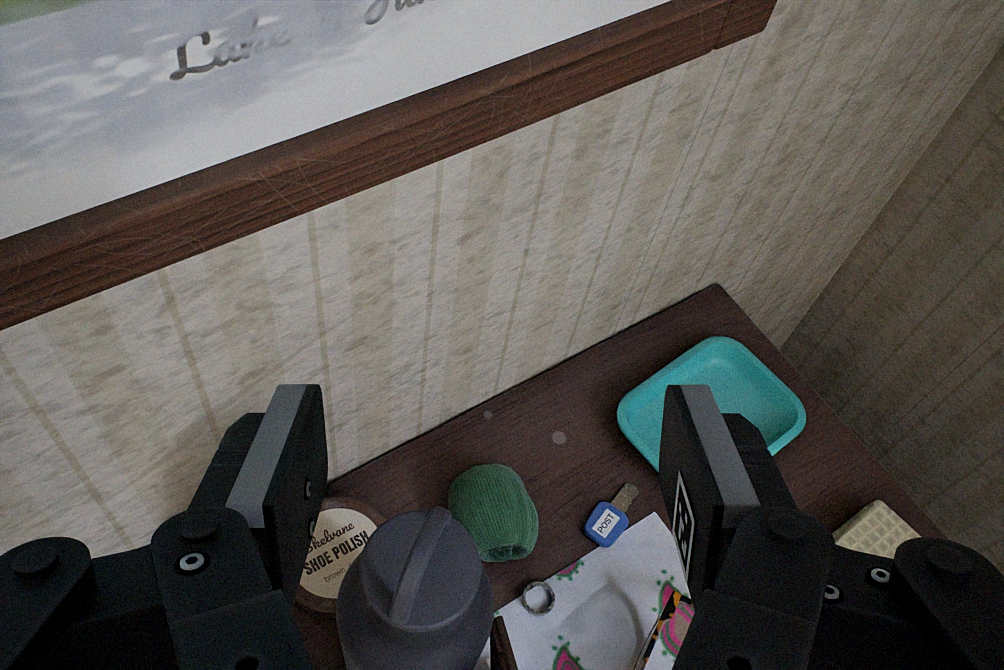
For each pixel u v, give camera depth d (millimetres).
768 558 117
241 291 418
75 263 316
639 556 639
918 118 745
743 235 730
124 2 261
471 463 663
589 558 634
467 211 472
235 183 329
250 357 465
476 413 685
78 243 310
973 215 805
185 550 118
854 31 561
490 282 549
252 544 119
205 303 410
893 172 818
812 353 1060
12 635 105
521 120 397
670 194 594
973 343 863
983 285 826
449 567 384
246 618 100
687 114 524
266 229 394
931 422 950
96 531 517
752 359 712
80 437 438
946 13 616
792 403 696
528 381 705
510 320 607
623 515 647
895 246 892
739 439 151
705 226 671
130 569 122
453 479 655
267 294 431
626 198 563
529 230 525
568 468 669
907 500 687
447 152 385
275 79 315
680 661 95
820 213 794
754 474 142
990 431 890
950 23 633
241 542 119
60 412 414
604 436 687
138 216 316
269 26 296
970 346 867
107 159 302
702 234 680
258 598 104
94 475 470
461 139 383
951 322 874
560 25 379
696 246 692
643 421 693
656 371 723
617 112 480
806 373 1085
